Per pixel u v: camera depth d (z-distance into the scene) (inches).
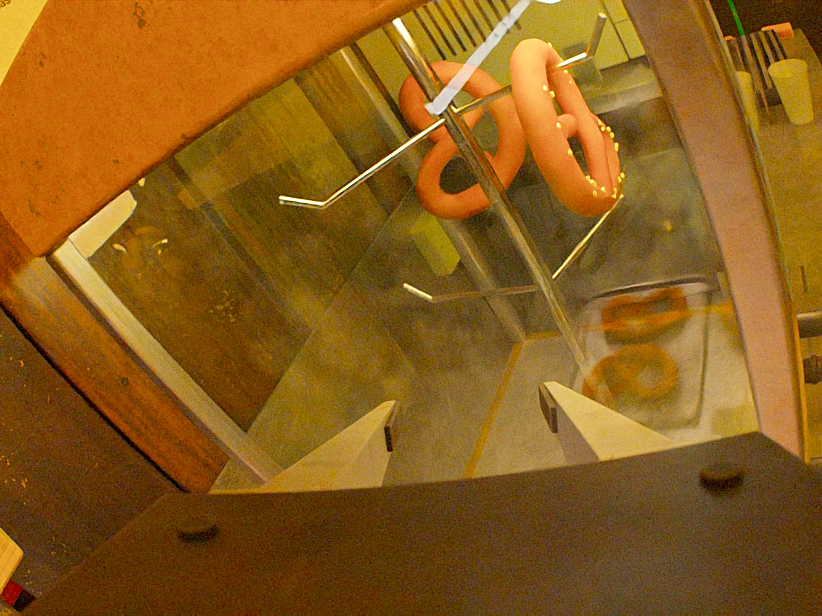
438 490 3.26
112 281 19.49
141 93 8.43
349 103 30.63
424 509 3.02
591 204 14.93
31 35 8.37
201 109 8.22
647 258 32.50
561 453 25.70
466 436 34.23
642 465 3.10
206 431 17.91
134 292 20.15
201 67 7.64
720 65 5.16
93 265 18.95
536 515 2.74
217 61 7.46
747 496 2.40
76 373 17.94
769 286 6.65
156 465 20.23
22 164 11.42
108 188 10.61
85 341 18.38
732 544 2.03
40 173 11.34
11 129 10.65
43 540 15.79
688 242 30.53
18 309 16.52
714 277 31.27
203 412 17.48
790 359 7.25
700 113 5.61
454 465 32.87
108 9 7.39
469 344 35.57
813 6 67.57
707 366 24.35
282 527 2.97
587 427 5.37
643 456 3.22
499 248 39.90
